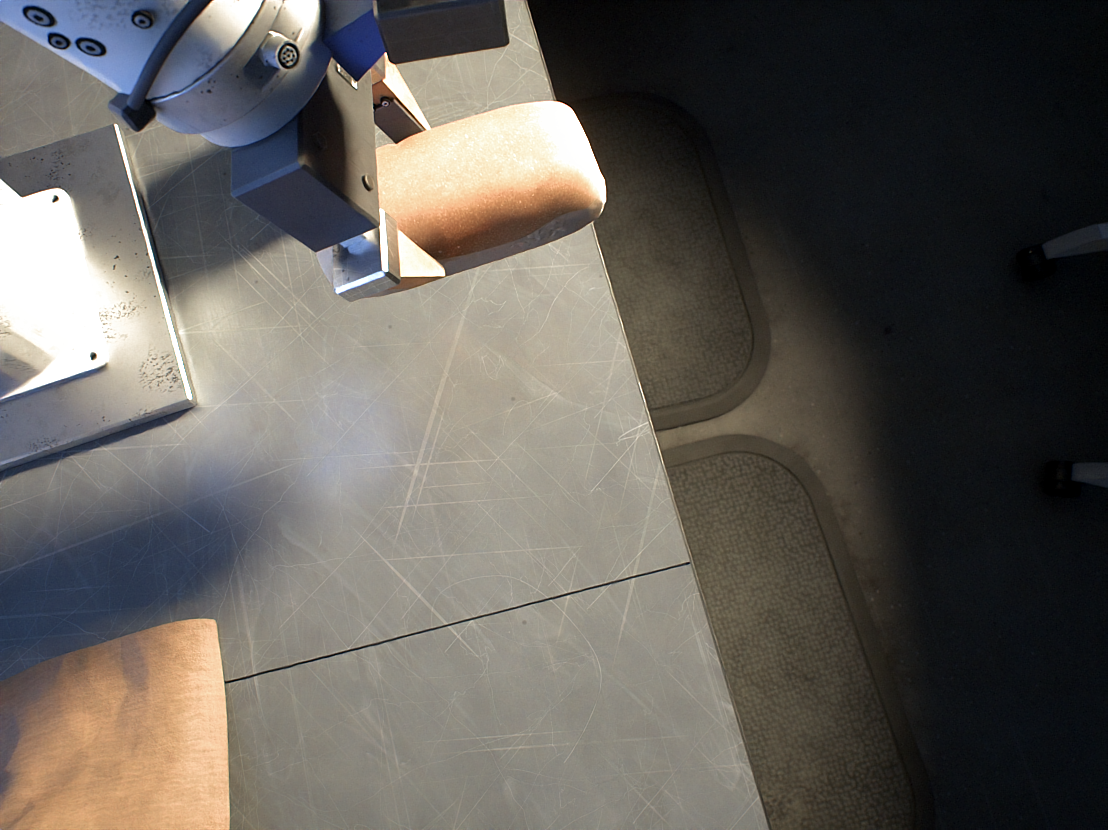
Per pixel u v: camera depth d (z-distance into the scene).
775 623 1.485
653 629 0.519
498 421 0.552
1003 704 1.462
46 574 0.527
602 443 0.548
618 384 0.558
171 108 0.291
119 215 0.576
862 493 1.554
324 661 0.514
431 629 0.521
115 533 0.534
